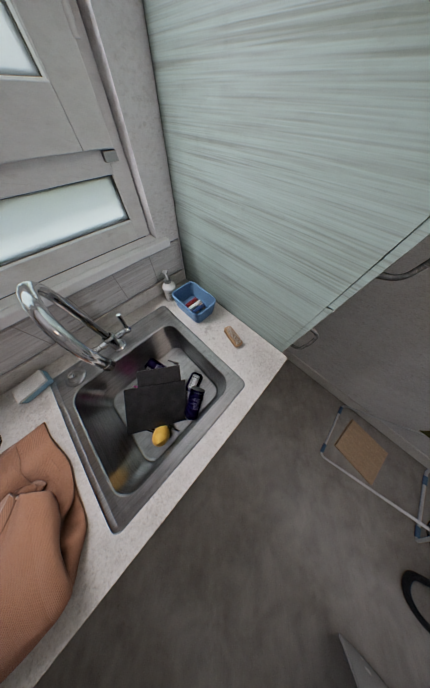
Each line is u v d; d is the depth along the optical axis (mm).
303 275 322
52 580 231
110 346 501
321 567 807
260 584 775
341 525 895
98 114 284
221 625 705
